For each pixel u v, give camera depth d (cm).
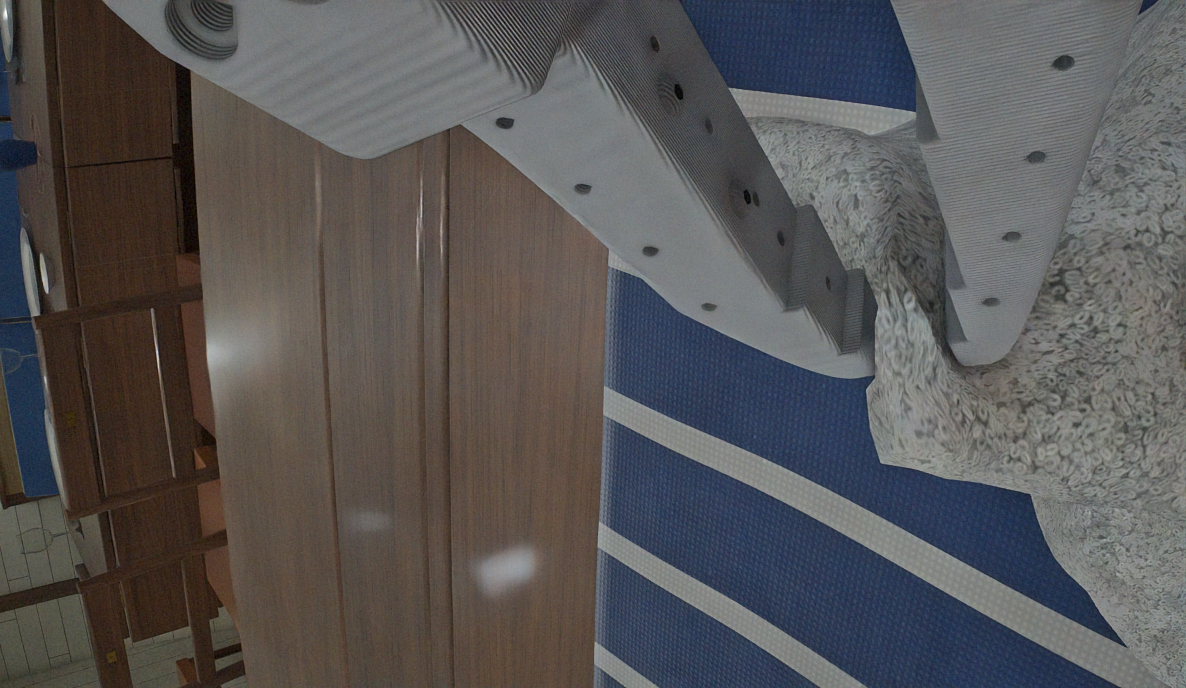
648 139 8.1
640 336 37.3
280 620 81.5
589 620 43.8
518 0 6.5
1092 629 24.6
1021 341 10.8
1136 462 10.5
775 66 30.2
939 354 9.9
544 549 45.8
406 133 7.0
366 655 66.7
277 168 64.2
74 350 183.3
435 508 53.9
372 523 61.3
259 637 88.2
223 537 220.2
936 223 10.8
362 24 5.9
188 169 316.3
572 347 41.4
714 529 35.9
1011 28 6.4
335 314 60.2
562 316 41.5
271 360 71.1
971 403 10.1
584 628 44.3
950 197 8.0
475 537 50.8
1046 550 25.4
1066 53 6.5
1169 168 11.0
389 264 53.3
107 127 225.6
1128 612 21.6
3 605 373.9
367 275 55.7
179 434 203.0
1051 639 25.6
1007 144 7.4
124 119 227.7
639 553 39.6
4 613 379.1
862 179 11.6
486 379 47.2
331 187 57.8
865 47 27.5
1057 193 7.7
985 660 27.5
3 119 311.8
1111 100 13.4
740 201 9.2
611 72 7.7
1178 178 10.9
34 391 333.6
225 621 438.7
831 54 28.5
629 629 41.0
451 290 48.5
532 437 44.9
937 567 28.4
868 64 27.5
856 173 11.8
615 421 39.4
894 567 29.7
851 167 11.9
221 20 6.3
